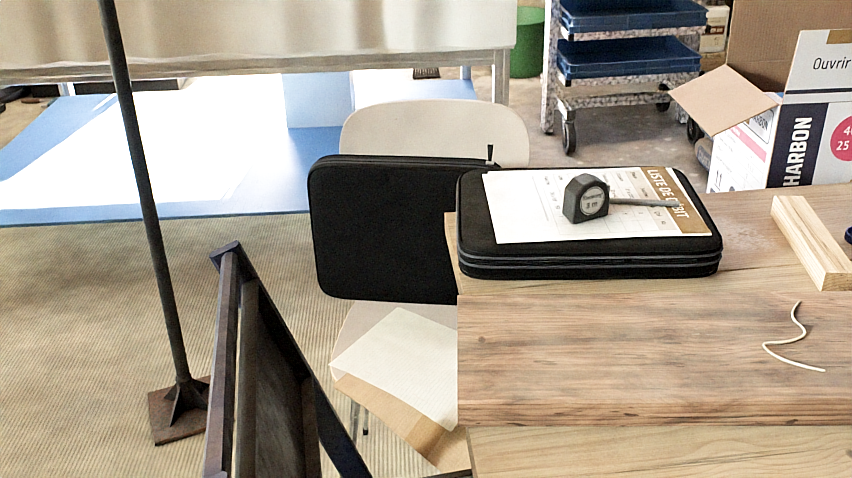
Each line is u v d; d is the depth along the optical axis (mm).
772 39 1560
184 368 1920
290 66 2150
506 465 764
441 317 1522
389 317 1525
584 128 3563
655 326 889
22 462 1848
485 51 2152
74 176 2664
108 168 2715
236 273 945
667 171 1194
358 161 1455
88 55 2055
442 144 1580
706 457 766
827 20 1550
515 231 1045
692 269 1024
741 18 1540
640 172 1194
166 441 1885
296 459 912
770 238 1129
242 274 992
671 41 3522
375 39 2100
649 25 3151
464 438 1287
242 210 2414
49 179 2648
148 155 2805
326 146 2835
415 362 1395
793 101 1345
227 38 2082
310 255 2641
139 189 1695
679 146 3360
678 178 1185
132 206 2456
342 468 1182
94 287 2504
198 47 2085
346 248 1518
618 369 825
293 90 2929
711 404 782
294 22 2046
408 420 1298
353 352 1431
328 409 1123
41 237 2800
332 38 2088
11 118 3866
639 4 3487
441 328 1490
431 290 1541
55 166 2741
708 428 800
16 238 2799
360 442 1876
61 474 1811
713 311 911
